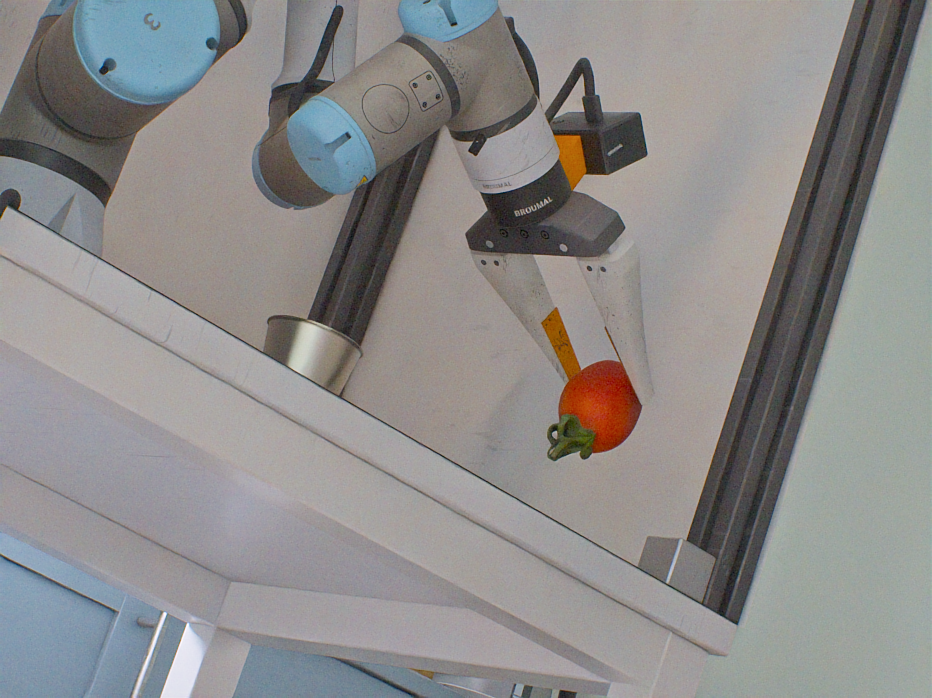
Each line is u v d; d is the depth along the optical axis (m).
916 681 2.930
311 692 2.617
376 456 1.570
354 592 2.020
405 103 1.563
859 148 1.875
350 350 1.707
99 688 2.445
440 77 1.576
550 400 2.059
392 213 2.305
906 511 3.061
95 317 1.447
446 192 2.290
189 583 2.133
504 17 1.644
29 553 2.394
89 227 1.597
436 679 3.029
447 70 1.578
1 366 1.677
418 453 1.592
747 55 2.070
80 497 2.035
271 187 1.685
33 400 1.744
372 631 1.993
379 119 1.554
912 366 3.162
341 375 1.707
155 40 1.491
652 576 1.731
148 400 1.471
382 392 2.227
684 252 2.017
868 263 3.301
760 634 3.146
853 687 2.996
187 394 1.489
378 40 2.346
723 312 1.953
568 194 1.663
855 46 1.912
